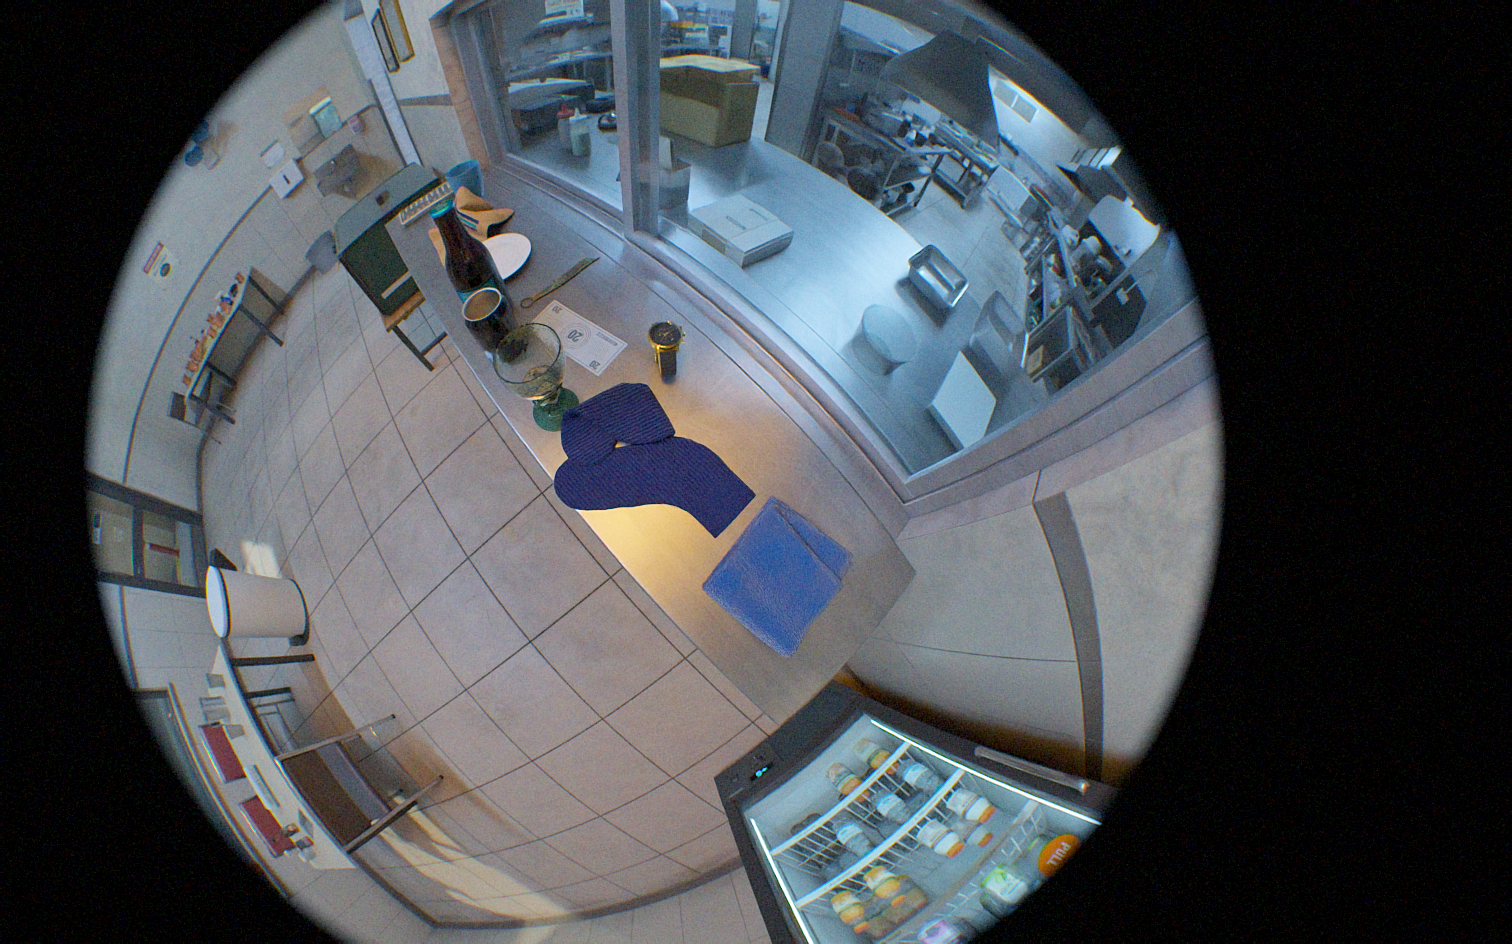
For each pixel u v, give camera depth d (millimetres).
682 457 499
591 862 939
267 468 1447
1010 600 275
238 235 801
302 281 1872
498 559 1361
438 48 245
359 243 790
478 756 1116
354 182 1568
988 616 330
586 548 1377
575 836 1000
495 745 1141
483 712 1184
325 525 1370
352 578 1308
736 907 559
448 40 237
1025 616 251
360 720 1092
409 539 1371
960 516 338
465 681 1219
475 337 463
